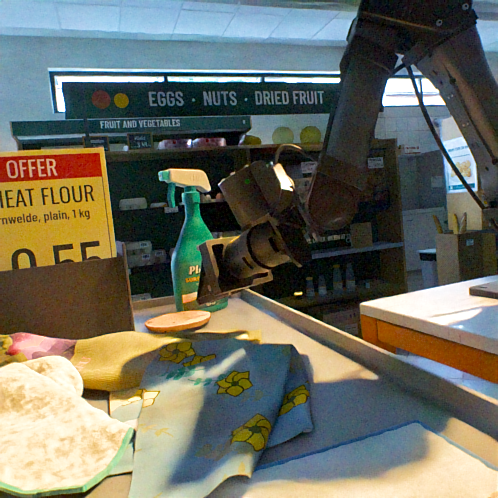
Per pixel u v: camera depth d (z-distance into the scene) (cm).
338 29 541.7
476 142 52.6
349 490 27.1
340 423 35.7
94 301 67.2
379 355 45.7
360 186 51.5
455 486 26.6
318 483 28.1
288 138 281.2
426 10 48.0
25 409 38.6
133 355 51.1
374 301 62.5
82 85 230.7
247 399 39.2
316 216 52.3
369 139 51.5
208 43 541.8
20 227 64.6
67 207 66.8
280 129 281.3
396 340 56.1
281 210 51.6
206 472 30.1
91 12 437.3
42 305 64.6
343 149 50.9
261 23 502.4
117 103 237.2
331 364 48.9
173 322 69.5
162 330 67.8
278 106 268.2
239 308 82.1
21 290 63.5
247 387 40.8
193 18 472.5
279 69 574.1
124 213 239.2
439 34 48.9
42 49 481.2
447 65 49.9
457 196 448.4
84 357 54.1
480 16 463.5
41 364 46.5
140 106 241.2
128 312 69.1
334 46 599.5
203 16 470.1
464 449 30.3
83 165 67.5
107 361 50.7
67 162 66.6
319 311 294.7
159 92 244.3
